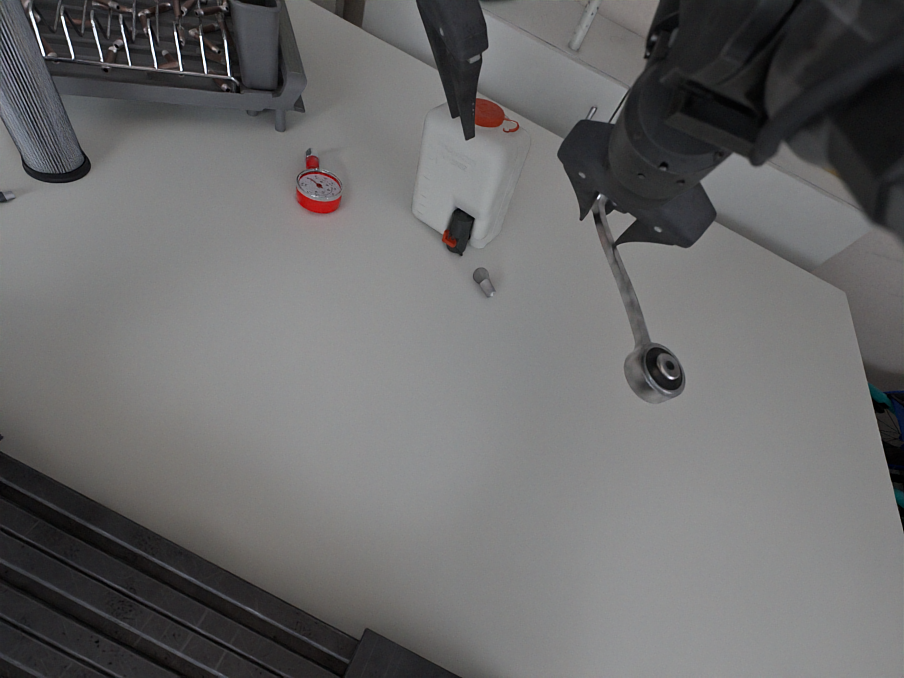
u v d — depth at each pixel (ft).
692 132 0.635
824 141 0.365
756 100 0.479
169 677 1.011
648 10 3.647
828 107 0.351
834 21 0.365
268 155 2.182
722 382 2.279
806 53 0.384
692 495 1.856
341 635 1.146
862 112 0.318
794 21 0.405
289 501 1.396
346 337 1.769
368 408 1.637
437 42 1.429
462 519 1.524
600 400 1.980
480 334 1.978
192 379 1.506
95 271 1.607
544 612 1.444
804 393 2.427
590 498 1.710
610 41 3.473
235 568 1.264
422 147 1.940
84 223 1.696
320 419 1.563
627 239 1.368
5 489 1.120
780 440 2.180
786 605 1.714
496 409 1.797
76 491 1.145
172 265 1.711
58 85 1.815
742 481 1.974
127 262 1.663
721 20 0.484
